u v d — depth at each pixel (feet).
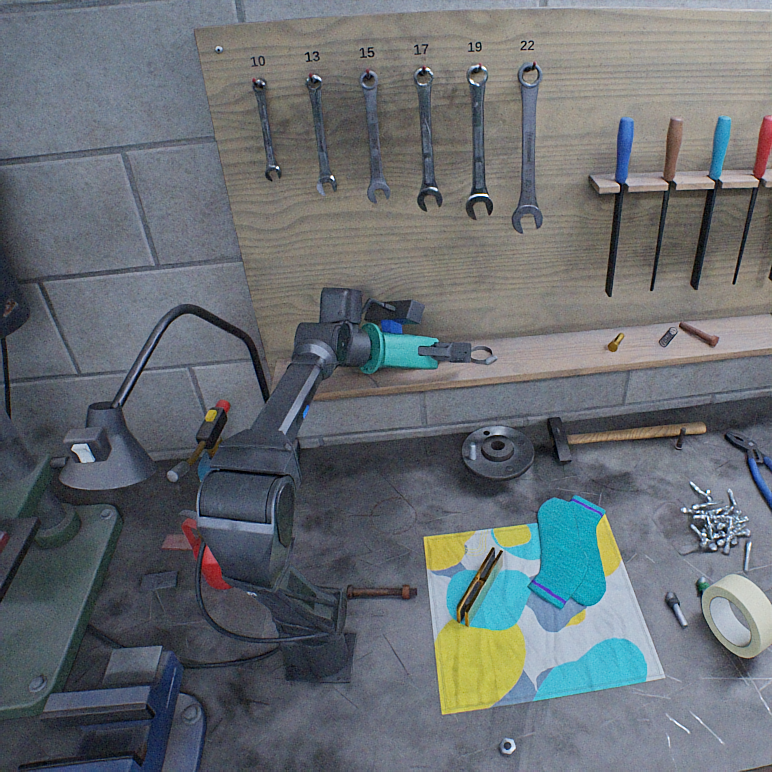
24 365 3.410
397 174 3.020
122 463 2.147
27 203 2.891
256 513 1.843
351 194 3.046
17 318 2.830
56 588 2.998
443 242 3.262
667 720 2.538
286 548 1.947
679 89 2.944
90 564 3.127
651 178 3.104
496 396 4.005
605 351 3.527
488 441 3.734
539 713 2.593
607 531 3.419
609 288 3.381
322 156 2.835
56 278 3.150
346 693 2.683
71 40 2.521
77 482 2.071
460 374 3.382
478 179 2.991
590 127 3.005
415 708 2.625
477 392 3.965
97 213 2.976
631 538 3.375
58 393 3.554
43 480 3.038
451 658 2.821
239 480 1.896
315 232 3.133
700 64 2.883
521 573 3.210
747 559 3.186
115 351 3.444
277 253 3.169
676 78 2.911
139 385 3.601
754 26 2.802
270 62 2.640
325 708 2.623
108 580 3.164
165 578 3.166
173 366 3.569
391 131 2.895
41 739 2.485
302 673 2.746
